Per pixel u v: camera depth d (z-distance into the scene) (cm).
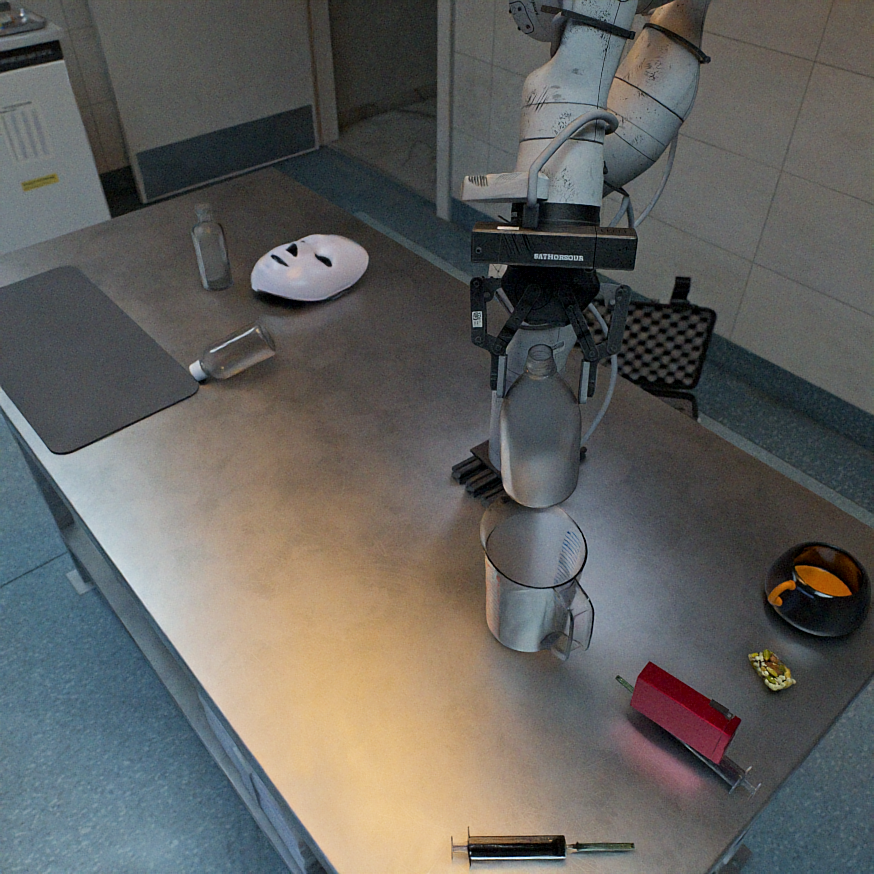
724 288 263.9
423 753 84.2
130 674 191.1
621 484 113.3
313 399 126.9
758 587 100.2
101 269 155.6
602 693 89.4
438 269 156.1
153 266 156.5
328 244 149.4
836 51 206.0
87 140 295.3
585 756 84.0
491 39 292.9
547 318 68.6
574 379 130.8
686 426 122.4
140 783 171.9
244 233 166.3
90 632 199.7
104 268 155.9
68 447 117.9
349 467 115.6
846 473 241.9
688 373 244.0
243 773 142.2
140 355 134.5
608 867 76.0
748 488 112.8
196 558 103.3
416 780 82.1
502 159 316.2
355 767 83.1
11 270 155.2
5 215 289.7
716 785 81.8
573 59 61.6
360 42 419.8
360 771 82.8
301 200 177.4
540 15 63.7
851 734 180.7
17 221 293.5
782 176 231.8
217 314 144.3
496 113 307.5
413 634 95.0
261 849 162.1
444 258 334.6
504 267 92.9
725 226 253.4
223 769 151.9
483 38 295.6
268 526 107.3
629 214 94.8
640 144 85.0
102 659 194.1
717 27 226.9
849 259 227.6
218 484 113.0
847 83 207.4
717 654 93.1
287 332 140.3
